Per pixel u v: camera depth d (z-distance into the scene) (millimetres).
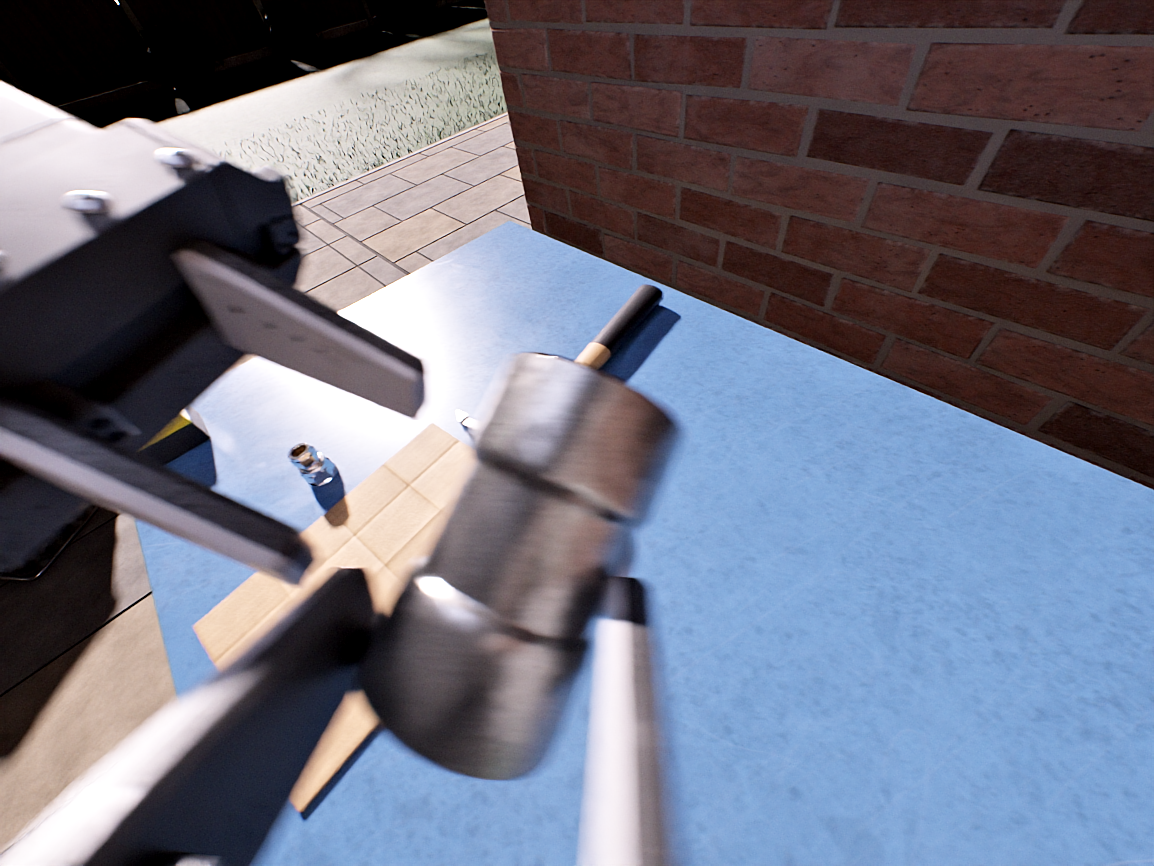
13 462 88
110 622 1332
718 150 756
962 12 471
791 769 294
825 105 609
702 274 939
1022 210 529
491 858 286
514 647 78
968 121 518
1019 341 607
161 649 1257
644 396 86
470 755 75
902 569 365
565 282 704
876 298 709
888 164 597
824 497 414
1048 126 477
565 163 1036
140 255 95
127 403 108
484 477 88
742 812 284
